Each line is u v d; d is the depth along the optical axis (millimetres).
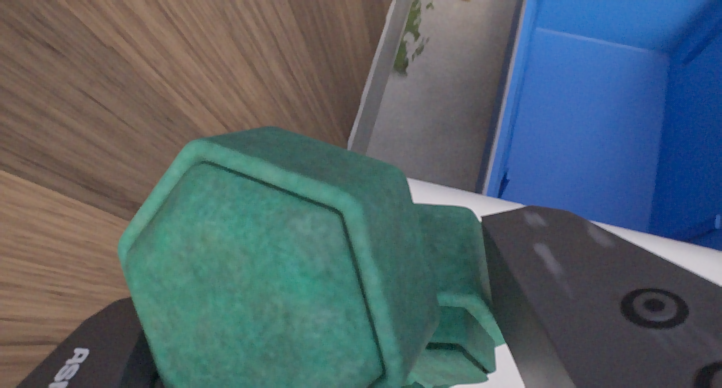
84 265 336
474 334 100
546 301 70
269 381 69
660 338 59
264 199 68
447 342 95
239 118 518
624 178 1049
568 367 59
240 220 67
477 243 105
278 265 64
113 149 340
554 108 1107
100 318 93
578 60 1131
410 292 75
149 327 76
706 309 61
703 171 853
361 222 66
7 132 254
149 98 365
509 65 822
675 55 1079
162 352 77
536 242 83
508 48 971
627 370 56
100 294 361
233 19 455
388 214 73
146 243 75
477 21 1192
